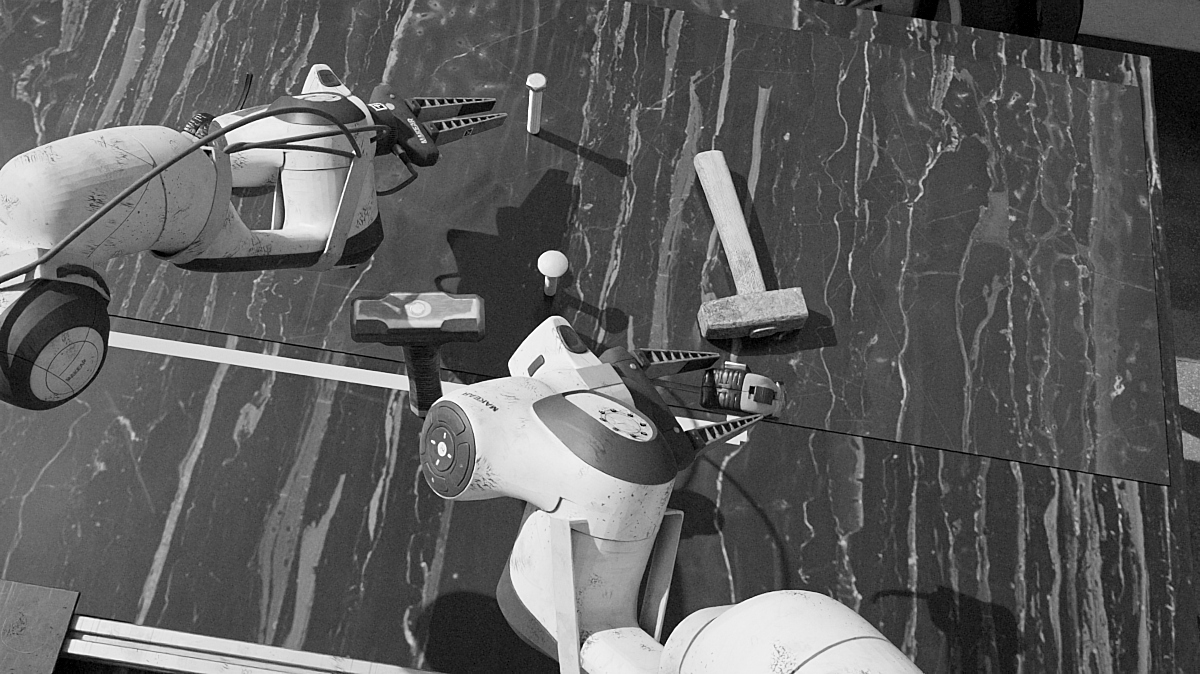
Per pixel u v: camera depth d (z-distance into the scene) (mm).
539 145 1636
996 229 1639
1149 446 1516
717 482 1450
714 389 1152
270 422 1435
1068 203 1668
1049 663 1388
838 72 1734
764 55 1736
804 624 656
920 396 1519
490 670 1332
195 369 1457
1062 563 1442
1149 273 1629
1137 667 1394
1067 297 1601
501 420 850
